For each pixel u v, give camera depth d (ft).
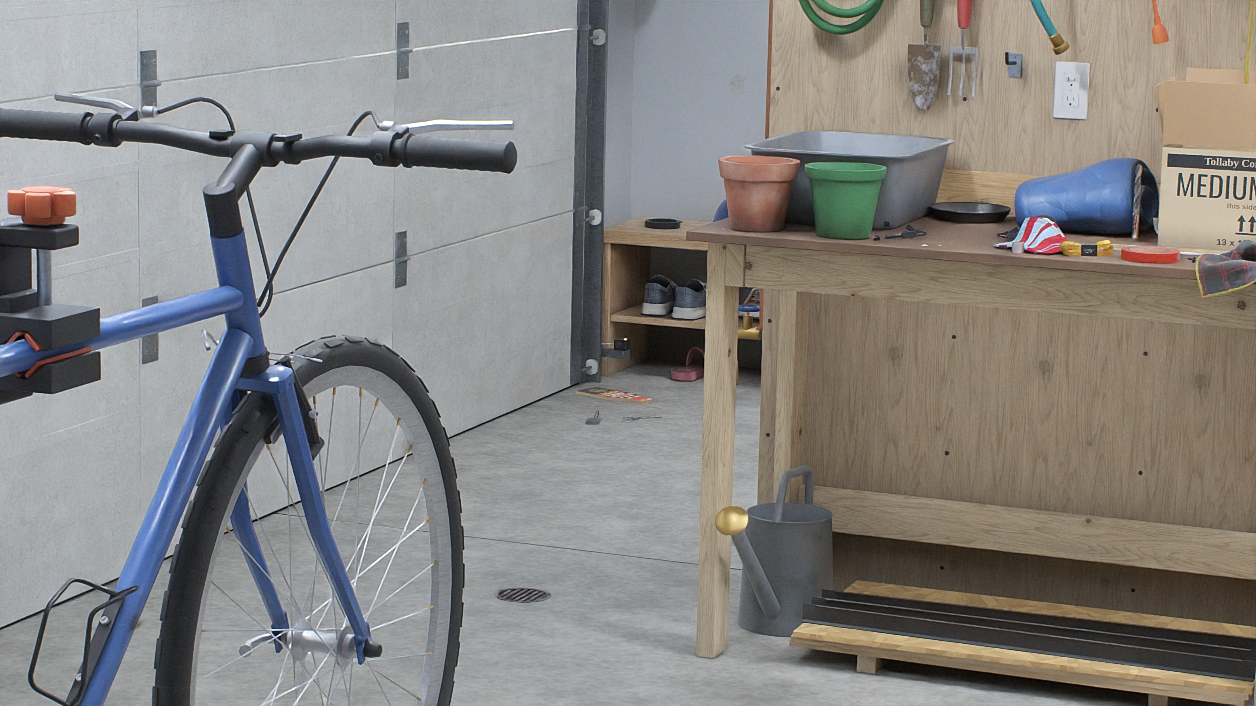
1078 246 17.399
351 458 23.493
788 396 19.760
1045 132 19.230
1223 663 17.703
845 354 20.006
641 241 28.042
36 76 18.726
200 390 9.661
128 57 19.757
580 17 27.155
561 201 27.157
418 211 24.265
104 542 20.019
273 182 21.847
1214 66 18.743
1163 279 17.181
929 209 19.144
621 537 21.872
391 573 20.639
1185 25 18.771
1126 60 18.952
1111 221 18.207
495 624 19.362
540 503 22.931
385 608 19.698
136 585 9.116
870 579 20.198
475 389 25.684
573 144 27.310
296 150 9.699
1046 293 17.463
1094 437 19.433
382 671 18.208
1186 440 19.200
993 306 17.600
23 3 18.514
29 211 8.553
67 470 19.492
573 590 20.290
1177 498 19.285
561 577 20.640
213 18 20.789
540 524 22.226
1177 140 17.733
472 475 23.883
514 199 26.123
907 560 20.073
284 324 22.211
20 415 18.898
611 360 28.488
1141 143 19.001
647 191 29.216
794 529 19.117
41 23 18.727
